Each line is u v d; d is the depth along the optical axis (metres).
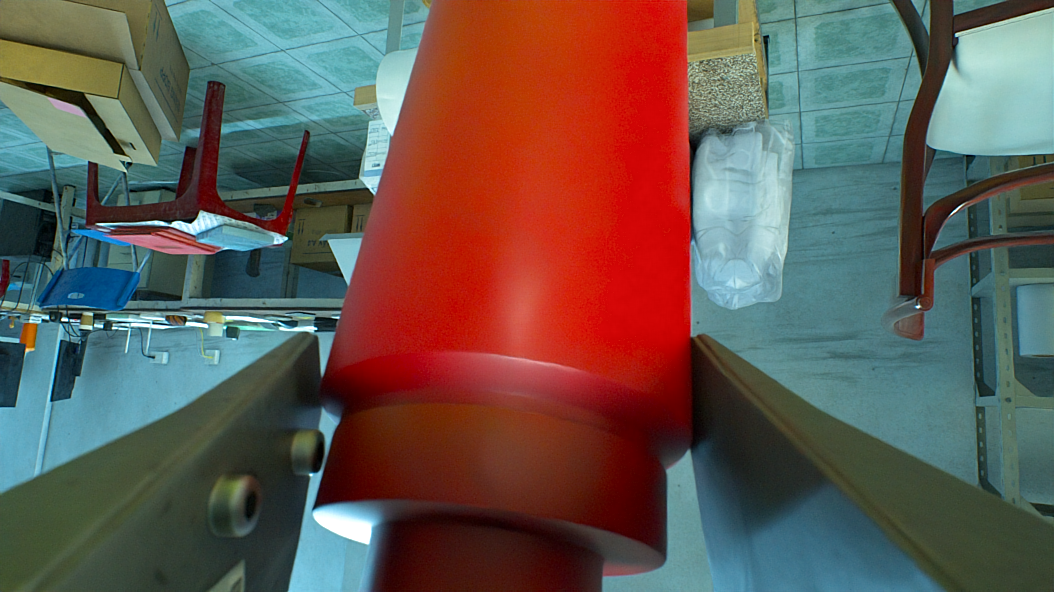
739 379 0.080
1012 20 1.042
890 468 0.059
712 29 1.015
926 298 1.017
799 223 2.774
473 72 0.100
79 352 4.214
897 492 0.055
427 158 0.094
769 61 1.957
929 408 2.476
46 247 3.907
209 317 3.075
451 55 0.105
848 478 0.057
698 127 1.288
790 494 0.066
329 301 2.751
